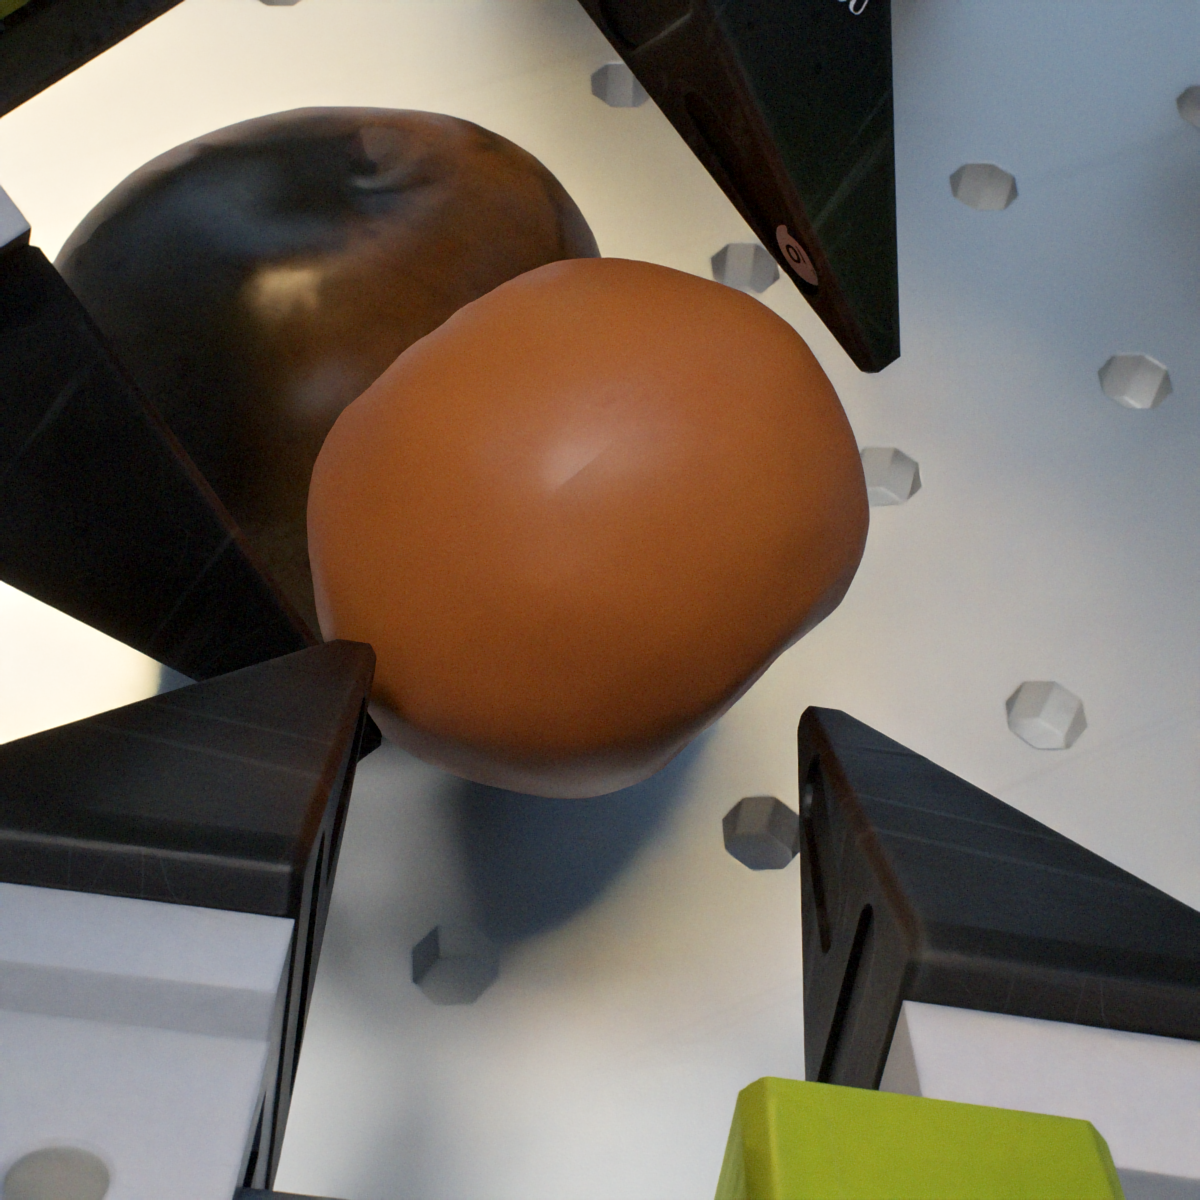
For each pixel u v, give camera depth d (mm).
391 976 285
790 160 208
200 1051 130
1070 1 402
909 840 160
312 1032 280
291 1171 270
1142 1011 140
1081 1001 140
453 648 196
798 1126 118
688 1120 276
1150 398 359
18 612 315
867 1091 122
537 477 190
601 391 193
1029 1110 132
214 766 151
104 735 155
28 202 362
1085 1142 121
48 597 187
